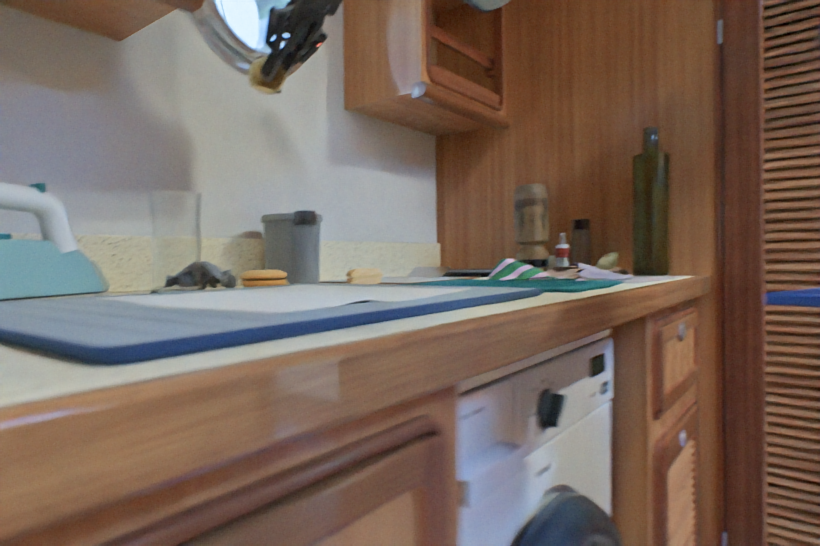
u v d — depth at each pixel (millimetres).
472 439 526
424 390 324
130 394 187
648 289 744
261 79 853
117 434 182
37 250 655
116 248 861
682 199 1191
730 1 1121
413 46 1162
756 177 1097
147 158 917
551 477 689
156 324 332
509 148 1450
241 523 248
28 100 780
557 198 1369
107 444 180
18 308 468
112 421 181
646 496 858
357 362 277
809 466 1053
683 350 1041
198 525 232
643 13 1236
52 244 683
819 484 1049
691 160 1179
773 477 1092
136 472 187
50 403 170
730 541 1134
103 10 769
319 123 1232
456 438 409
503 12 1450
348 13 1281
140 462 189
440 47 1584
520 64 1427
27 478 162
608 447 873
